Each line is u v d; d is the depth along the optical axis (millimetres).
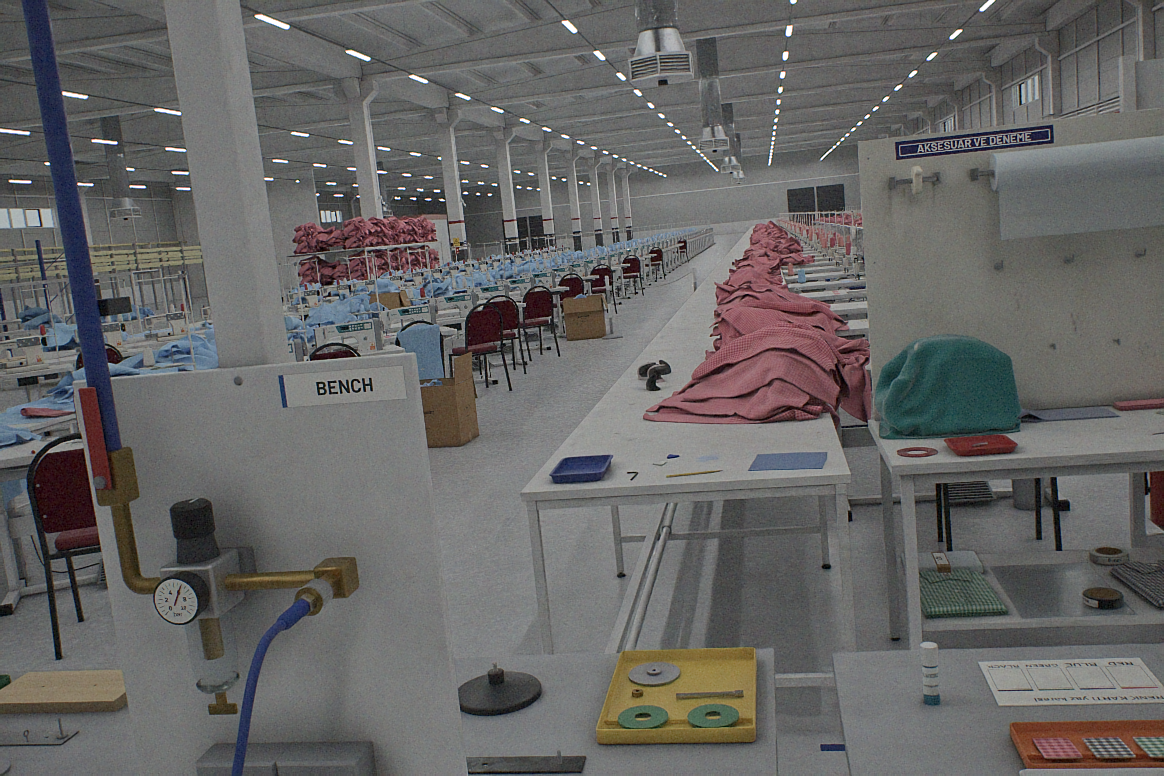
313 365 961
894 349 3643
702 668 1839
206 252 973
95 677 2032
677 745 1583
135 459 1006
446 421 8230
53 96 905
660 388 4870
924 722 1578
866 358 5109
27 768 1723
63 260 19302
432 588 977
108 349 10652
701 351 6140
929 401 3352
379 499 972
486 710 1744
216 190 962
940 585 3360
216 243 970
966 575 3409
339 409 964
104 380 943
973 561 3554
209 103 950
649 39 15677
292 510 988
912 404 3360
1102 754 1411
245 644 1019
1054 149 3346
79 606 4890
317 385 963
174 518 941
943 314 3598
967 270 3562
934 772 1438
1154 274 3469
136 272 16732
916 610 3133
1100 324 3521
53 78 904
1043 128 3452
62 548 4503
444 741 1001
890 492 3696
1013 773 1416
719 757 1535
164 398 991
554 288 15862
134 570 969
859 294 9570
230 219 964
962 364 3337
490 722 1721
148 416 996
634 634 3497
